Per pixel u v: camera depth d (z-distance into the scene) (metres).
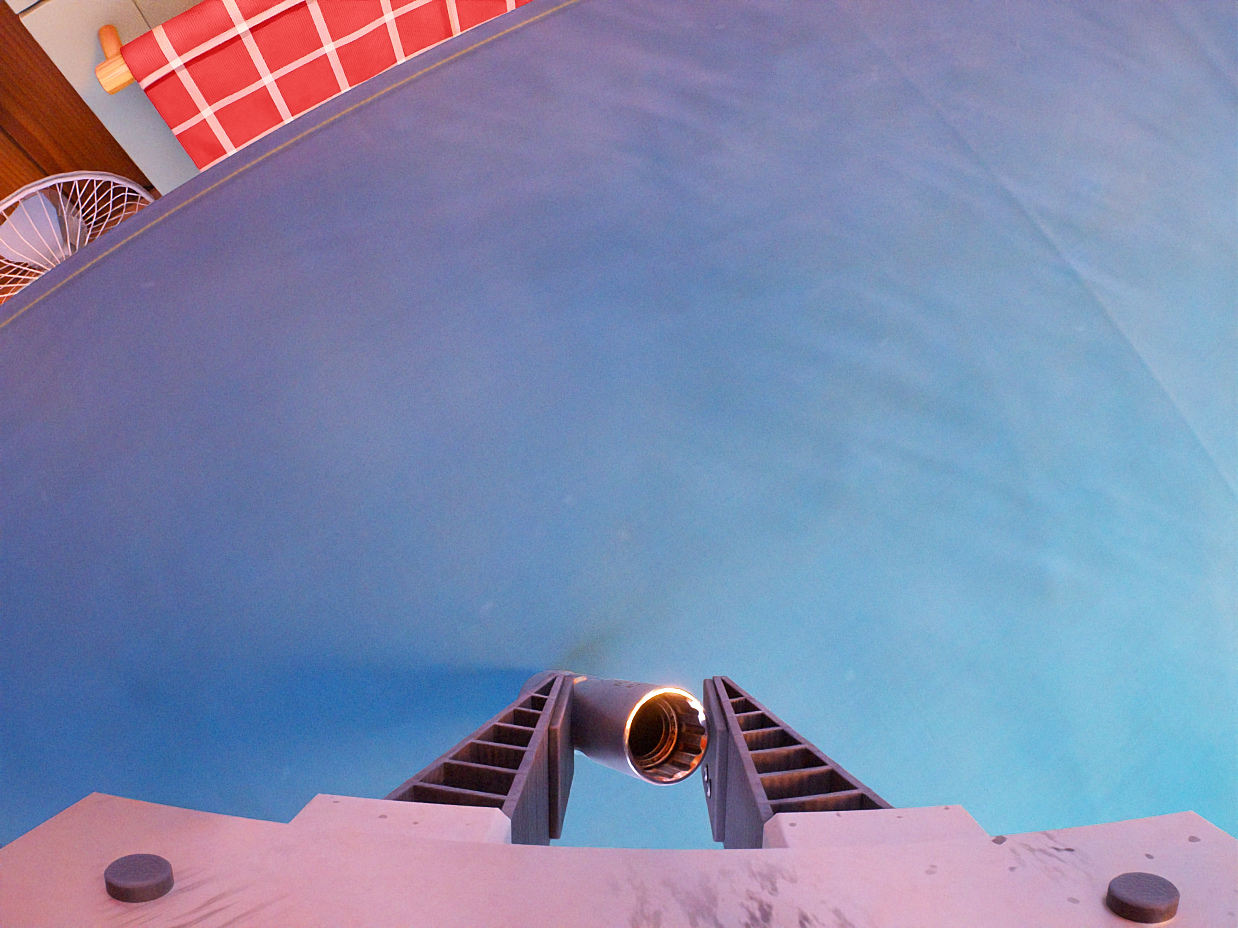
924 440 0.252
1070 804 0.222
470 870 0.065
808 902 0.060
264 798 0.216
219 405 0.249
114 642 0.227
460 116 0.281
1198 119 0.297
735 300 0.264
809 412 0.254
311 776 0.219
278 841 0.067
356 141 0.277
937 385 0.258
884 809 0.086
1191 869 0.057
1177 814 0.068
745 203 0.274
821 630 0.235
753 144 0.281
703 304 0.263
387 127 0.279
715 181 0.276
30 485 0.239
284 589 0.234
